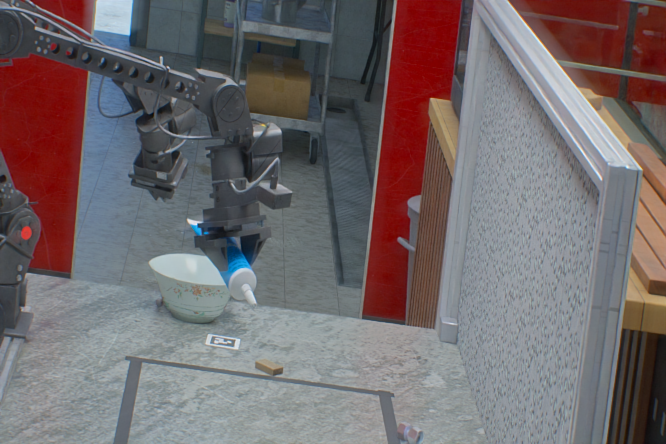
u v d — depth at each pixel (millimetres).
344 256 7976
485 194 4075
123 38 11769
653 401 3489
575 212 3089
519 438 3398
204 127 9827
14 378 3677
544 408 3193
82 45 3235
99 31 11865
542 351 3259
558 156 3282
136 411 3613
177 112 3958
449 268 4303
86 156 8895
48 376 3715
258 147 3355
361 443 3635
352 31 11597
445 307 4319
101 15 12397
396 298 6819
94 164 8779
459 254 4299
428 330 4354
